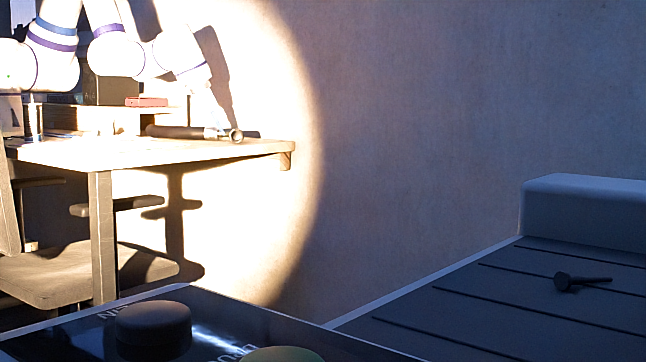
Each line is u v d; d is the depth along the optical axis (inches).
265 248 77.42
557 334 7.94
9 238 56.09
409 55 61.18
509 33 54.43
